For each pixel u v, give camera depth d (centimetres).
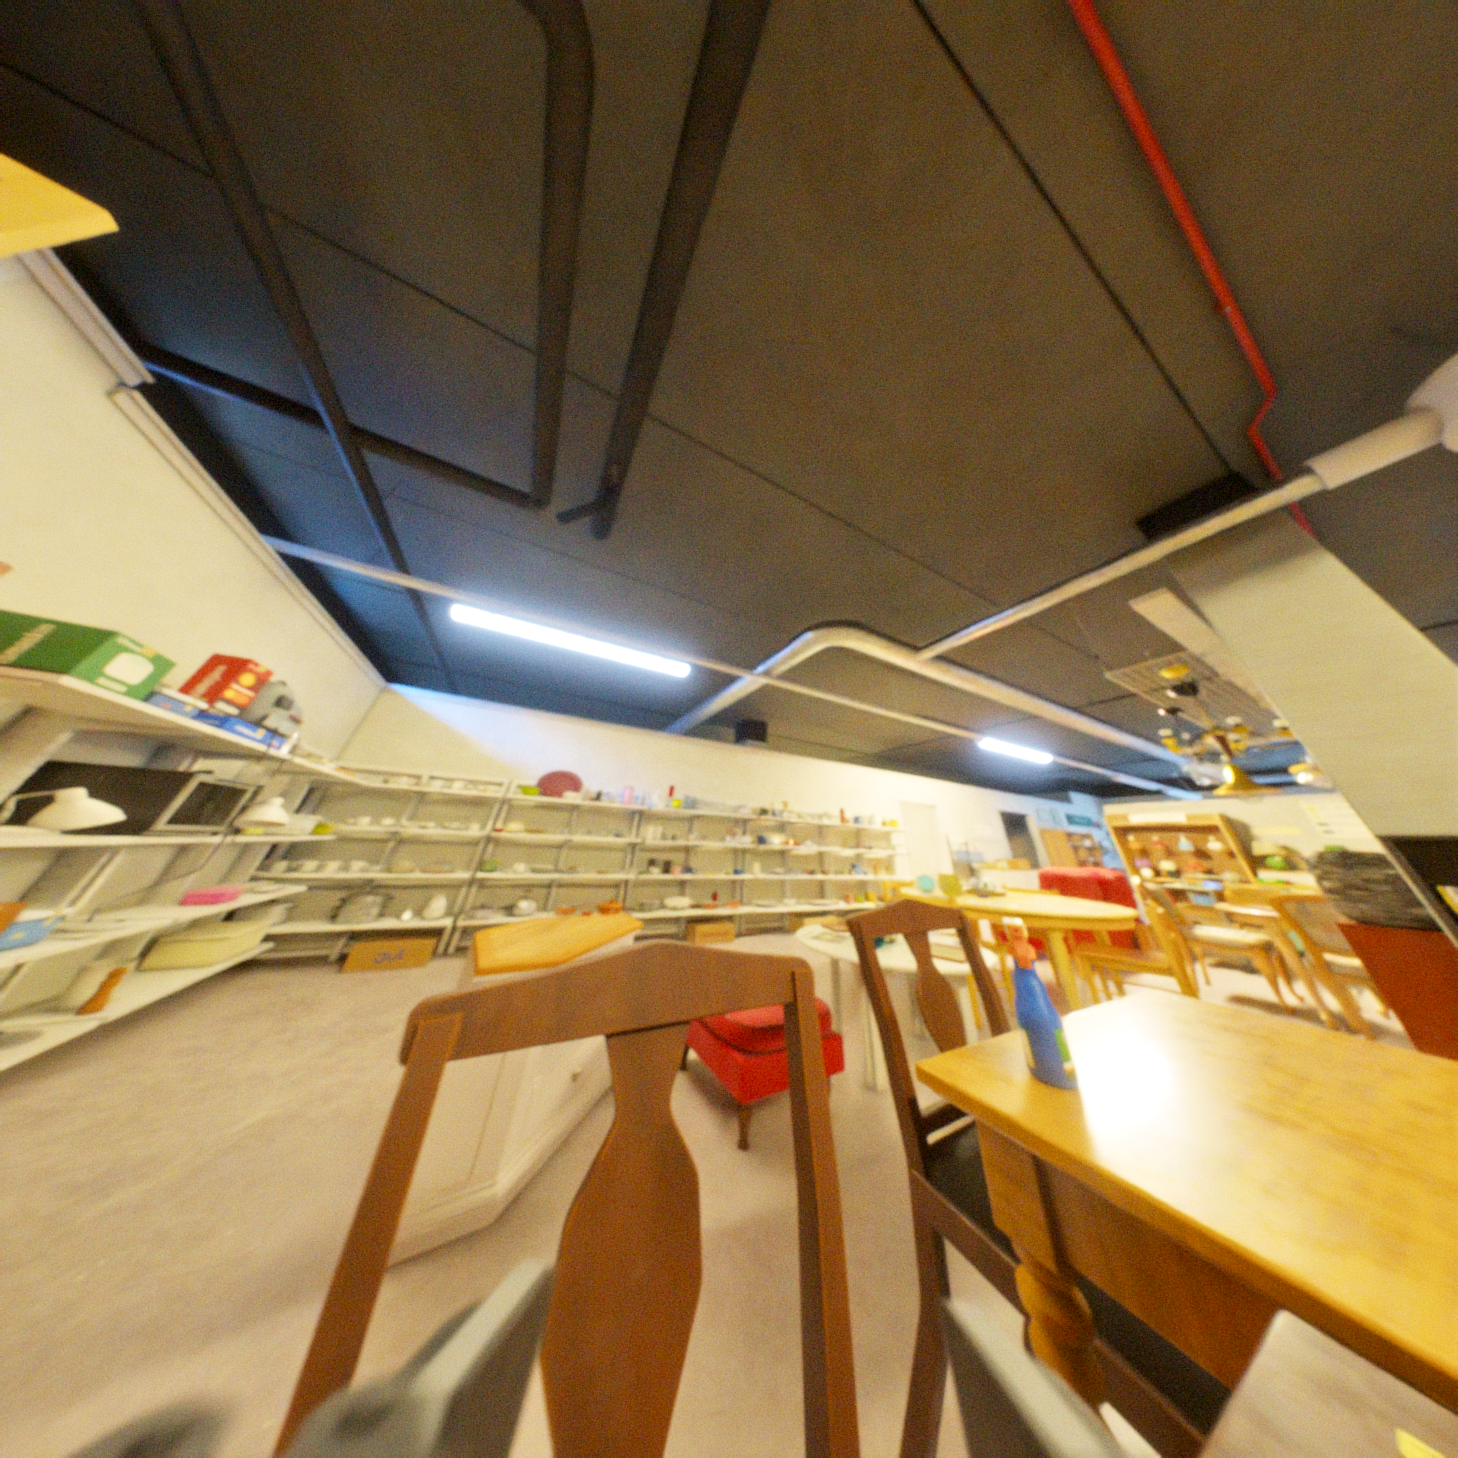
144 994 148.2
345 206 118.2
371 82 98.4
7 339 89.4
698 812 380.0
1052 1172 39.7
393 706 326.9
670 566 266.2
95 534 115.9
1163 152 101.4
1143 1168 33.8
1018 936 52.8
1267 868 452.8
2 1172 92.8
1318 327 134.8
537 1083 104.4
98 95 101.9
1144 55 90.8
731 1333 68.6
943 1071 47.5
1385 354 141.0
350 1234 24.2
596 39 91.8
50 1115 111.0
